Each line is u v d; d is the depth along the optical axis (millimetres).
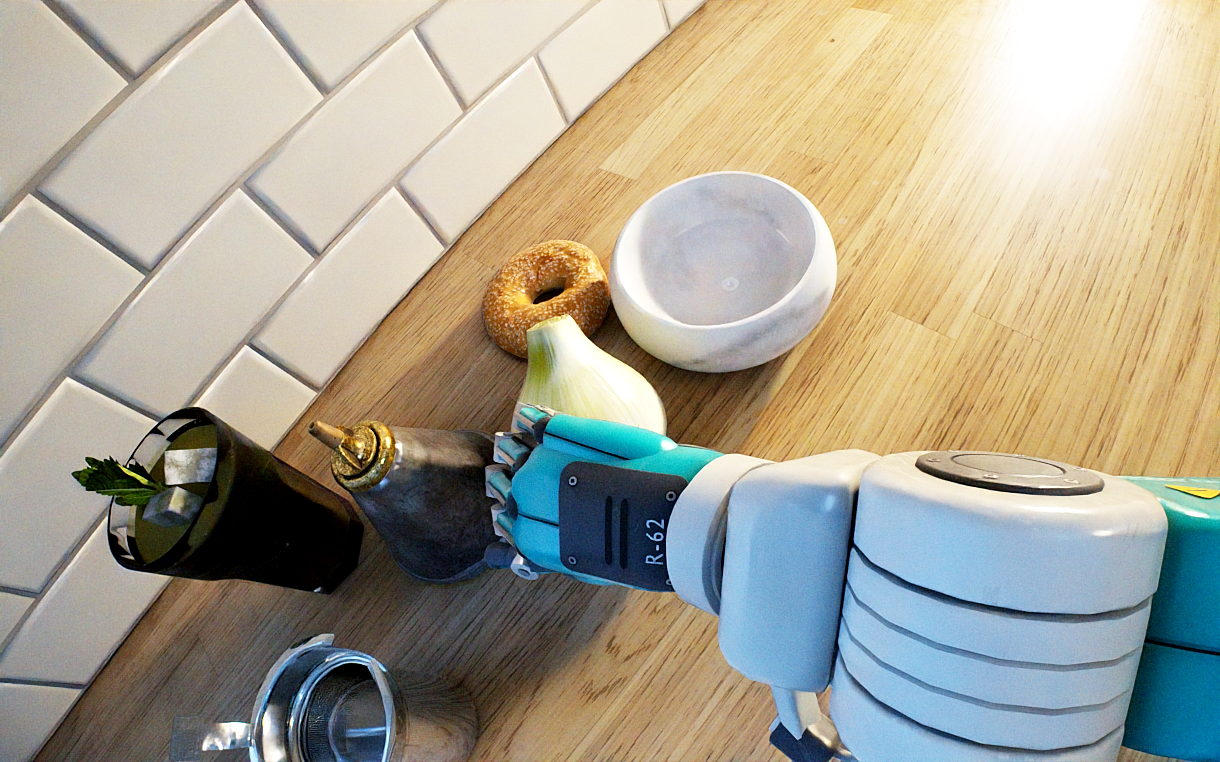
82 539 317
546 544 175
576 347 273
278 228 342
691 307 335
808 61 445
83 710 346
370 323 429
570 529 168
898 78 406
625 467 165
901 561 92
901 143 373
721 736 239
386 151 374
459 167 425
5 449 264
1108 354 264
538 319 352
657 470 160
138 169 264
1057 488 85
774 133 413
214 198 302
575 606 289
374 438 265
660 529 153
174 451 247
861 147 382
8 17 195
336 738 242
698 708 248
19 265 238
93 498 313
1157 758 181
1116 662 76
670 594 278
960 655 83
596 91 490
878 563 98
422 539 288
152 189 274
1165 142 311
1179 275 270
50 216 241
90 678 352
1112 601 75
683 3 514
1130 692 80
